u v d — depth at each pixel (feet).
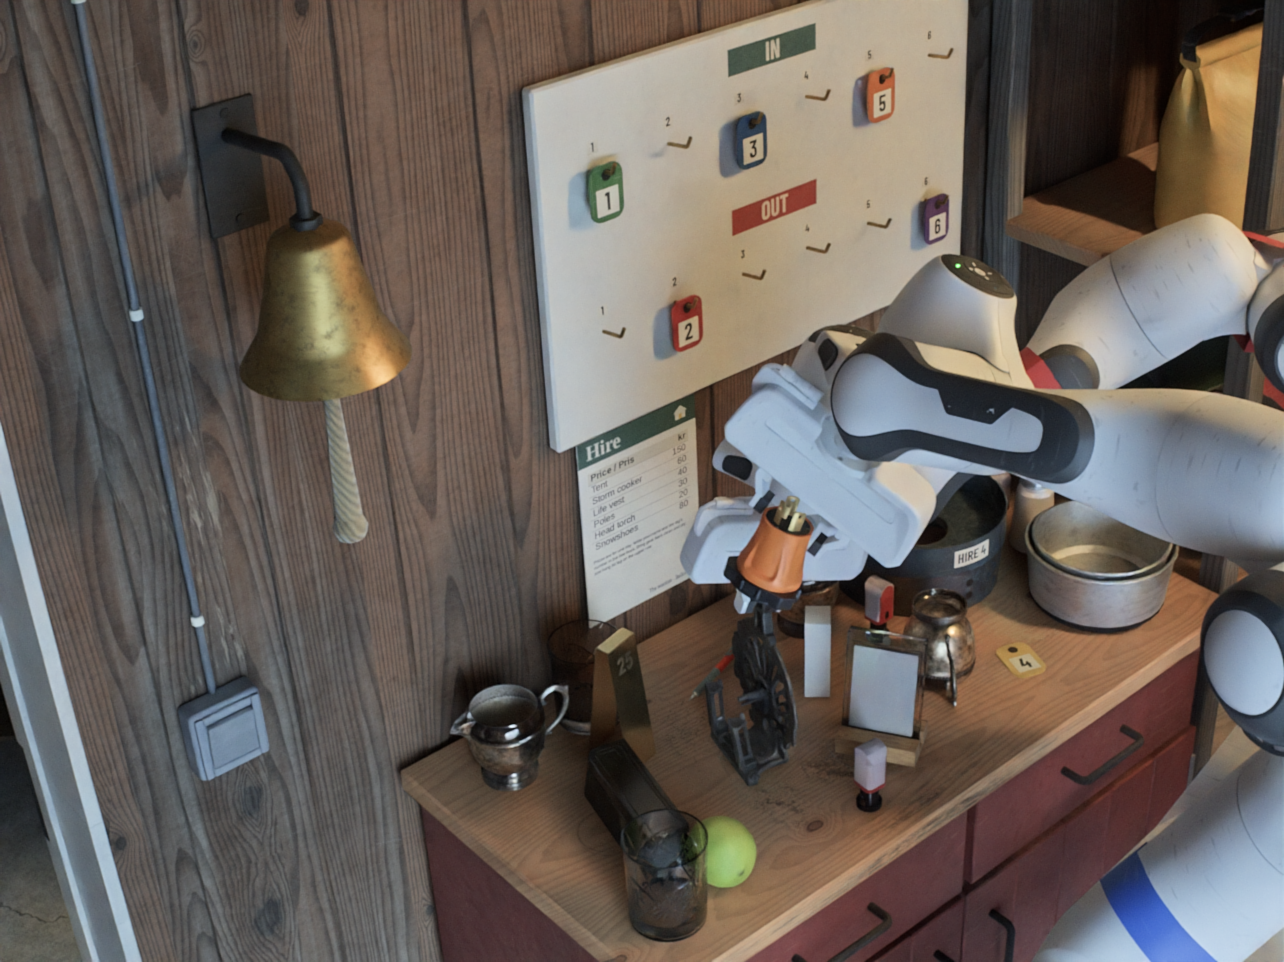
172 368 5.386
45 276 5.024
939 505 5.501
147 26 4.946
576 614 6.919
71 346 5.158
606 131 6.038
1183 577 7.335
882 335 4.724
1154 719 7.195
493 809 6.346
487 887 6.478
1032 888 7.045
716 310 6.692
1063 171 7.902
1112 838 7.347
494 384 6.256
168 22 4.982
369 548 6.161
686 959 5.694
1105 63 7.847
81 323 5.134
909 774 6.397
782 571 5.494
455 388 6.129
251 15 5.124
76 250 5.040
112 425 5.322
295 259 4.930
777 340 6.969
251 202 5.335
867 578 7.187
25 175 4.874
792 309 6.960
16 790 11.231
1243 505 3.926
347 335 5.018
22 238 4.936
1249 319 5.283
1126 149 8.155
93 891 6.100
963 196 7.538
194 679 5.858
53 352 5.127
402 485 6.133
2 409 5.067
